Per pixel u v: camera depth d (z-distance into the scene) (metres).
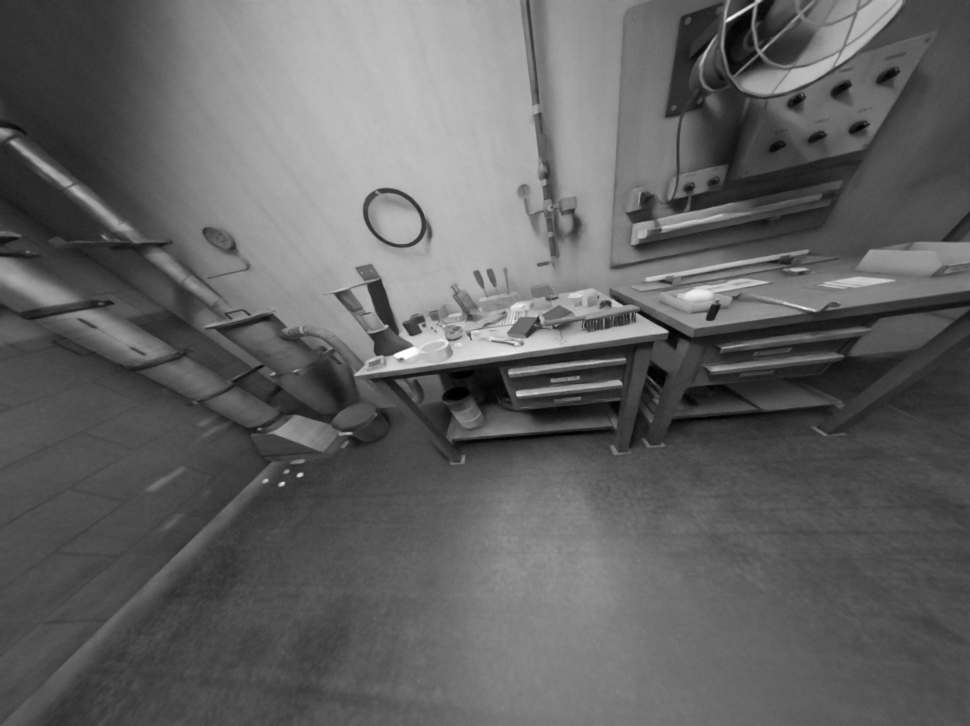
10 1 0.596
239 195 0.878
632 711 0.528
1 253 0.717
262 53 0.643
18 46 0.647
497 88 0.675
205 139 0.770
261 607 0.843
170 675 0.733
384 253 1.013
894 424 0.966
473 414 1.166
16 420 0.832
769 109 0.647
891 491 0.778
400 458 1.345
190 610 0.880
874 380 1.172
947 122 0.696
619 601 0.681
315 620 0.781
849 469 0.857
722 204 0.840
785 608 0.612
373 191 0.834
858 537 0.699
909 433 0.924
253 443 1.473
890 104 0.634
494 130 0.736
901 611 0.573
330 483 1.286
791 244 0.941
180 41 0.633
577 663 0.601
